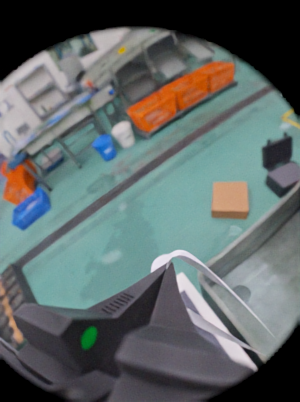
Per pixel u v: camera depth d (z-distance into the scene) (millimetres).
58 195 2570
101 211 1981
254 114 1918
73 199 2345
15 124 3837
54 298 1560
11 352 63
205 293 468
